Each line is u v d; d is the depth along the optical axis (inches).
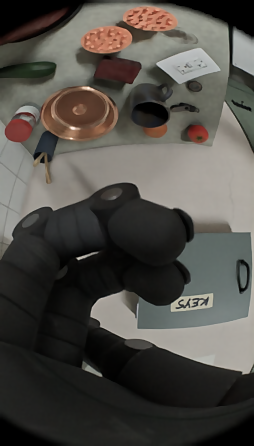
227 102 21.17
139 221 2.03
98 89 10.86
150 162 19.98
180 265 2.56
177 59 6.77
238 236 13.34
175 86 10.99
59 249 2.55
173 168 19.36
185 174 18.96
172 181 18.97
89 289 2.97
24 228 2.55
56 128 15.78
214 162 18.84
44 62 6.43
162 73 9.65
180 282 2.44
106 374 2.06
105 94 11.37
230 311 11.80
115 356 2.24
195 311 12.44
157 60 8.12
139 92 10.74
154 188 19.06
